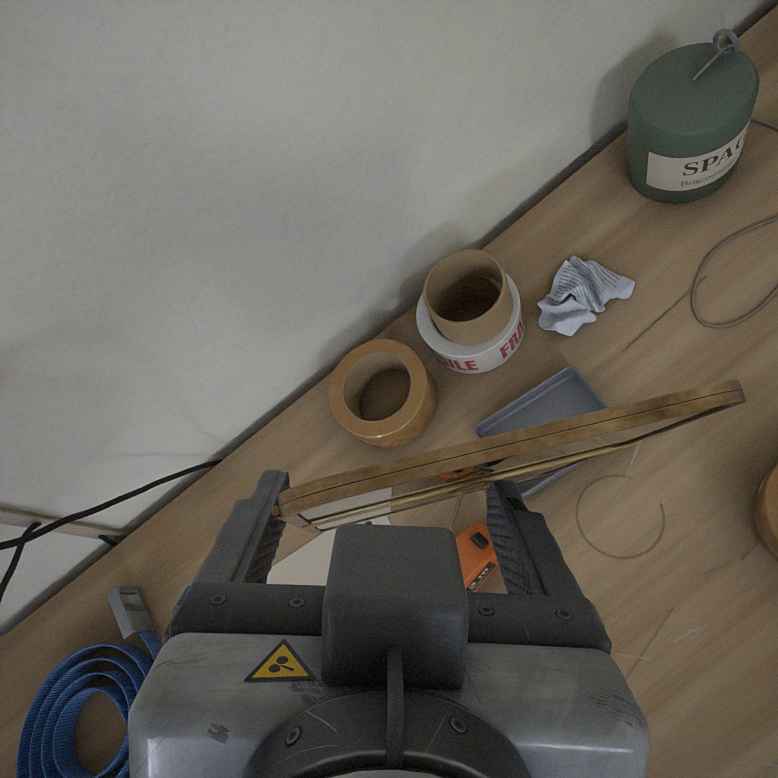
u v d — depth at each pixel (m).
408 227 0.658
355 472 0.197
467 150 0.626
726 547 0.549
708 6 0.682
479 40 0.537
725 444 0.577
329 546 0.660
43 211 0.431
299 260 0.601
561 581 0.202
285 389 0.745
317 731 0.121
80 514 0.547
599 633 0.162
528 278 0.696
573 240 0.695
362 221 0.612
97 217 0.456
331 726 0.121
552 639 0.158
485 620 0.164
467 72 0.554
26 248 0.443
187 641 0.150
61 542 0.716
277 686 0.137
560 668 0.147
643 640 0.545
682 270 0.645
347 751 0.114
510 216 0.752
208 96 0.438
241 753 0.132
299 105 0.482
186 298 0.556
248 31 0.422
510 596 0.175
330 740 0.117
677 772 0.508
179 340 0.589
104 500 0.704
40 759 0.666
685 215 0.664
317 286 0.643
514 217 0.759
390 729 0.113
